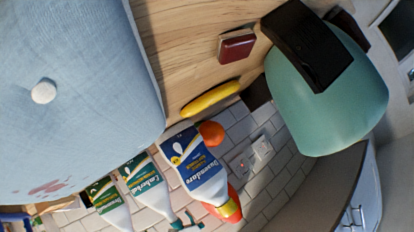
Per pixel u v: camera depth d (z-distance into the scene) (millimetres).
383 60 619
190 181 310
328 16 281
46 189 79
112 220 274
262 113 682
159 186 321
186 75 187
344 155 483
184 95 241
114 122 96
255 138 629
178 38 118
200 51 157
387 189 438
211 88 293
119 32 54
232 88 301
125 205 309
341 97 171
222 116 634
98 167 142
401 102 522
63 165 80
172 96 215
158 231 418
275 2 138
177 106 264
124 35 59
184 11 94
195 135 357
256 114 673
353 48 157
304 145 266
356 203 261
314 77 143
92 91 61
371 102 138
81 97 58
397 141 609
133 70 81
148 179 319
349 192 295
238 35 145
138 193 307
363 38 226
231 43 144
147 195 308
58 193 112
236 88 312
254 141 616
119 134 116
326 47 131
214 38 149
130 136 138
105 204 282
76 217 341
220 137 495
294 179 594
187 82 206
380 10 374
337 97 176
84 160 103
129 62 73
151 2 71
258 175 571
